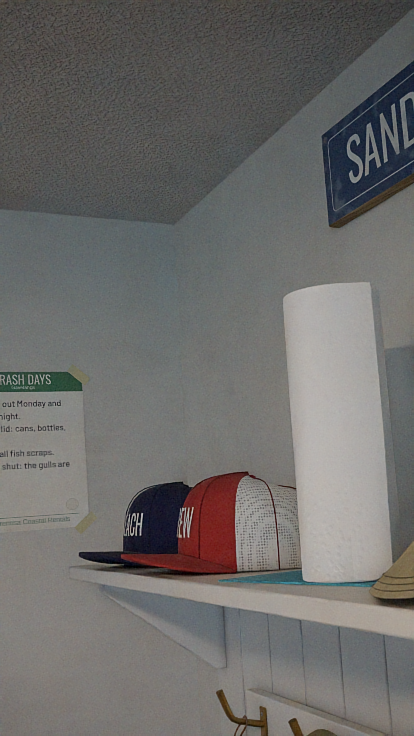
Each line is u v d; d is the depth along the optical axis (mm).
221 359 1479
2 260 1544
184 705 1536
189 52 1068
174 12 981
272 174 1315
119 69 1099
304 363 820
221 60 1091
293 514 1046
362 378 800
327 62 1110
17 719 1420
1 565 1452
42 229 1584
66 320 1572
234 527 1026
